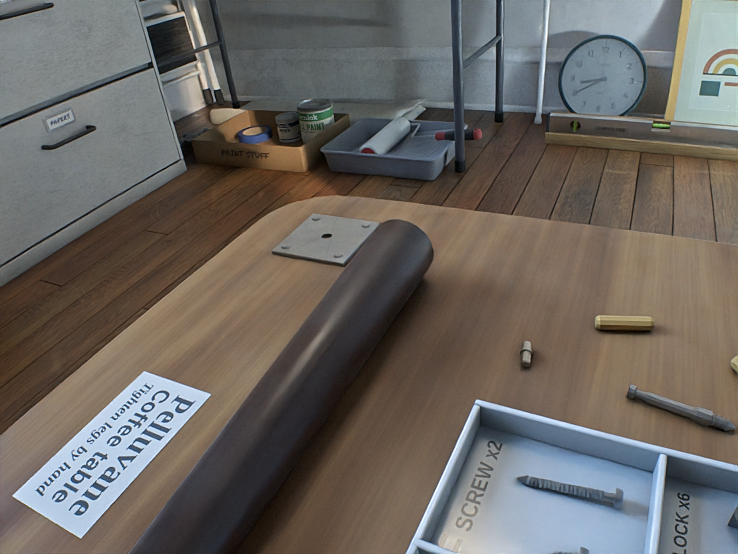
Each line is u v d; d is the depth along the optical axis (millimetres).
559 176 1339
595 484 213
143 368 303
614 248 359
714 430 231
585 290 324
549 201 1234
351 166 1457
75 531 218
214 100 2259
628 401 250
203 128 1961
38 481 241
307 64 2015
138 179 1456
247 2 1998
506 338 296
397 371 283
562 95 1616
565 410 250
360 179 1434
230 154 1586
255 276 373
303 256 383
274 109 2033
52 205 1236
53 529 220
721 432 230
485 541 198
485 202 1259
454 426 249
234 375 292
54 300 1086
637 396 248
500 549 195
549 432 227
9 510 229
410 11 1768
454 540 200
